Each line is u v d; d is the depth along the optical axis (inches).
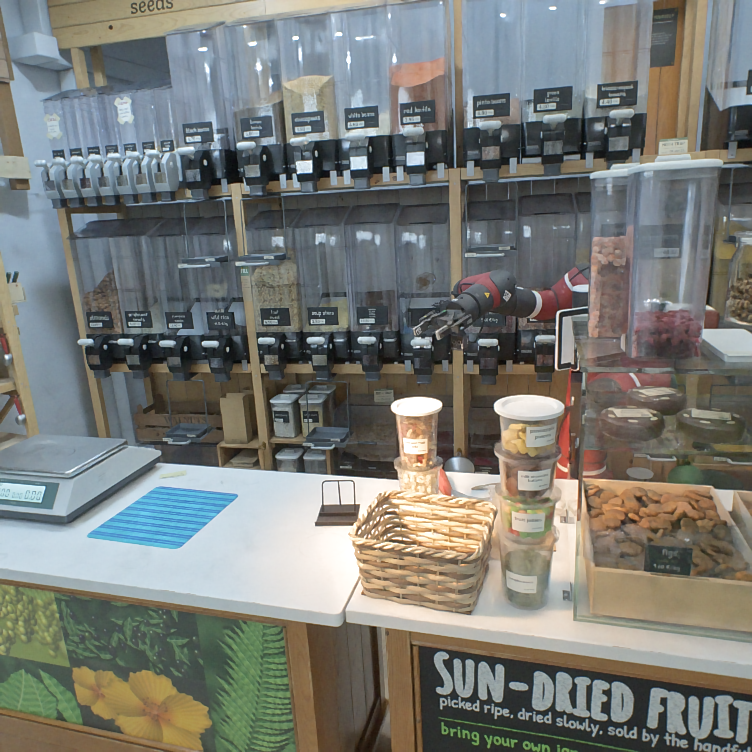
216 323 103.52
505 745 46.69
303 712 49.22
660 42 95.01
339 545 52.68
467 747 47.74
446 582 42.24
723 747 41.74
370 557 43.77
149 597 48.25
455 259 93.23
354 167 88.33
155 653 52.97
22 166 105.24
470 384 115.49
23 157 105.32
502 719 46.11
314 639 48.48
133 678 54.61
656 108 97.61
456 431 100.82
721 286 85.35
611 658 39.33
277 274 103.61
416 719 47.91
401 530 51.06
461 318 59.43
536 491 40.38
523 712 45.42
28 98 110.86
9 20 106.75
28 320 113.35
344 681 57.72
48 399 118.20
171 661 52.70
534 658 43.34
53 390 119.12
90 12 106.12
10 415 111.11
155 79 132.69
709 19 113.53
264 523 57.21
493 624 41.63
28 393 99.04
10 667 58.97
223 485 65.95
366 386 121.60
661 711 42.28
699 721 41.70
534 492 40.36
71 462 60.74
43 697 58.84
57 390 119.95
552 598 44.04
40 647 56.94
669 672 40.79
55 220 117.40
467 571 41.42
